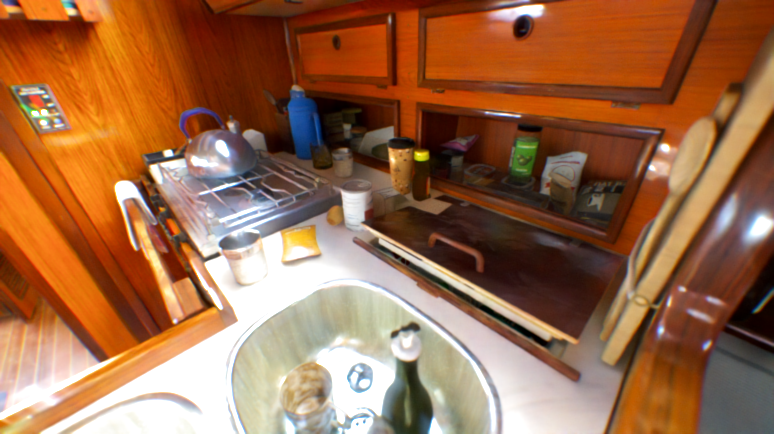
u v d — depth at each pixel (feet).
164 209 2.872
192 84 3.381
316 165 3.621
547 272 1.686
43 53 2.577
